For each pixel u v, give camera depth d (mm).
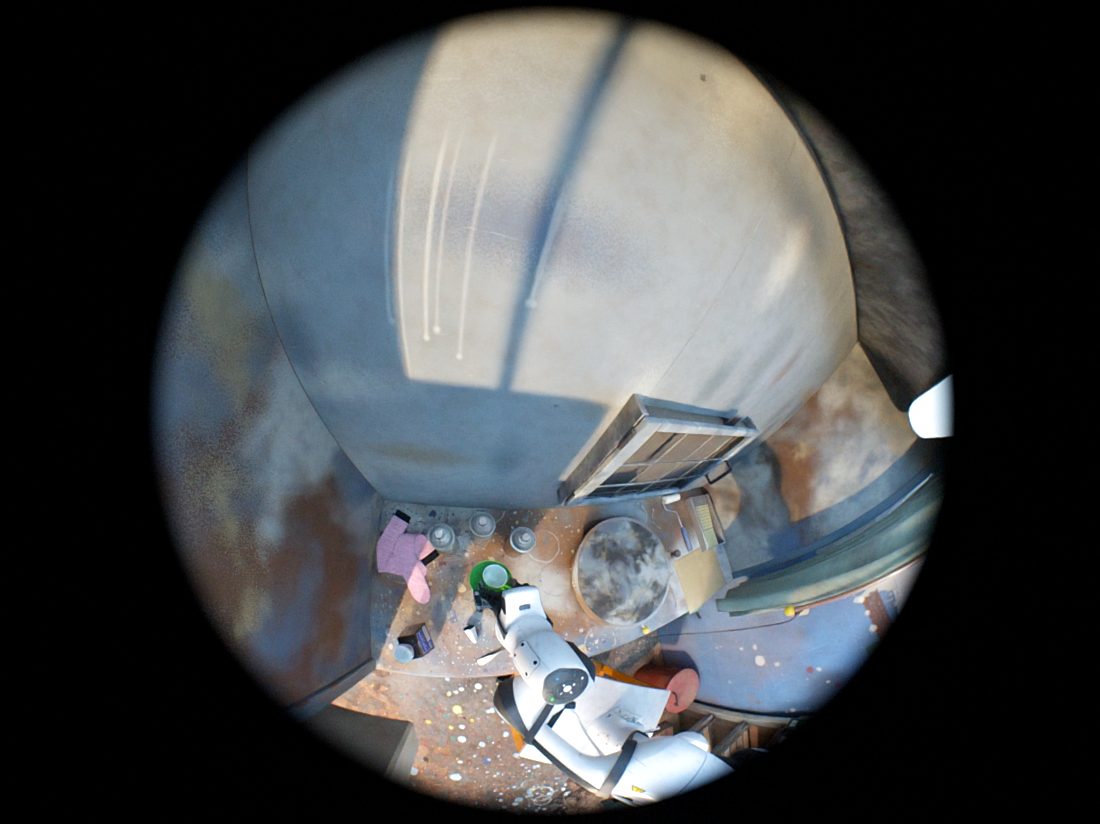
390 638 297
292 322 146
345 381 231
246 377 103
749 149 69
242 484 92
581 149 101
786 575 354
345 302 159
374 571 405
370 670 193
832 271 149
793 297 204
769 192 99
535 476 514
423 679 531
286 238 81
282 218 64
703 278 196
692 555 712
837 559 208
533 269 183
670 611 533
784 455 590
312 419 245
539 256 174
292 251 94
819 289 183
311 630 118
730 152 80
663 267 188
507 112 71
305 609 129
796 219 111
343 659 146
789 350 298
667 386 334
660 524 791
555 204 139
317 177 58
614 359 280
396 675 486
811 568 279
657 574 568
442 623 383
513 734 241
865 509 215
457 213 132
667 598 570
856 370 303
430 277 169
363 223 111
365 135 51
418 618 368
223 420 72
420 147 79
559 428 378
